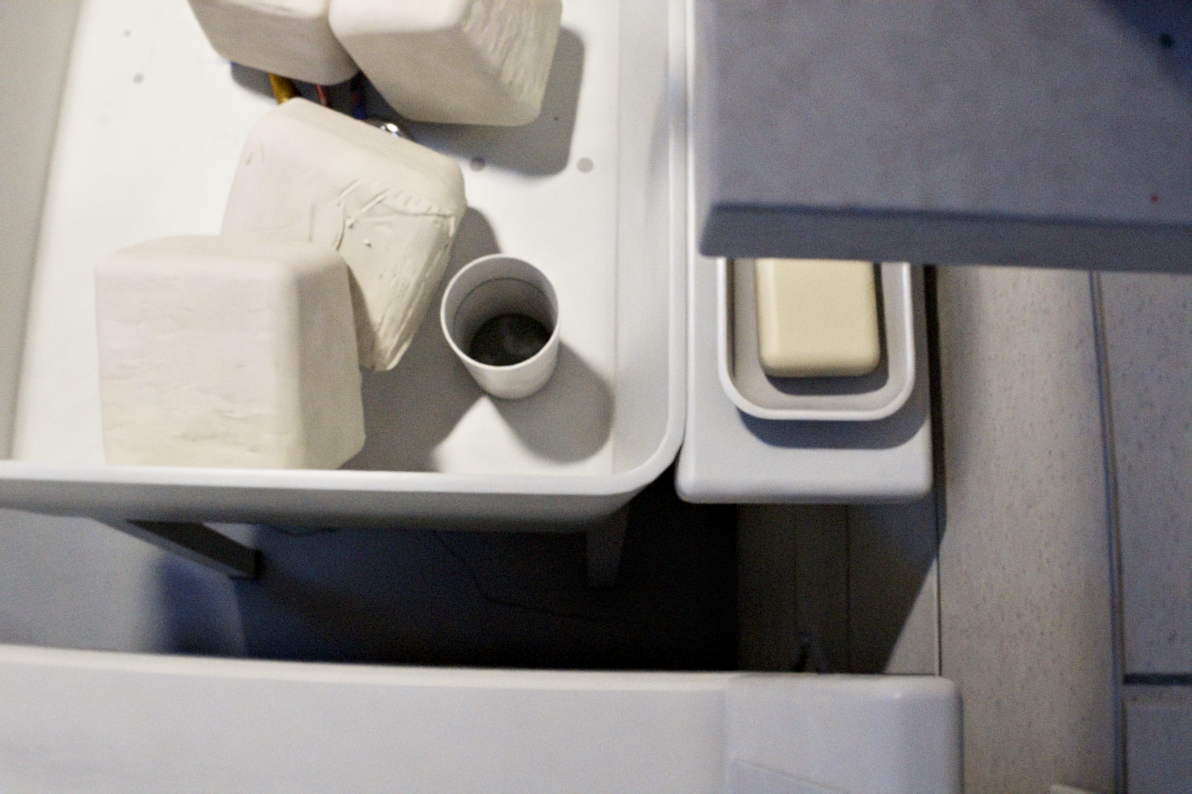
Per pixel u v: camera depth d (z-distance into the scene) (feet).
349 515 2.283
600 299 2.812
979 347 1.647
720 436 1.711
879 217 0.465
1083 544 1.260
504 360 2.759
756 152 0.465
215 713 1.412
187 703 1.413
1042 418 1.398
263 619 4.378
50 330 2.755
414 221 2.329
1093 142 0.471
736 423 1.715
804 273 1.676
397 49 2.498
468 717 1.423
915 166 0.466
